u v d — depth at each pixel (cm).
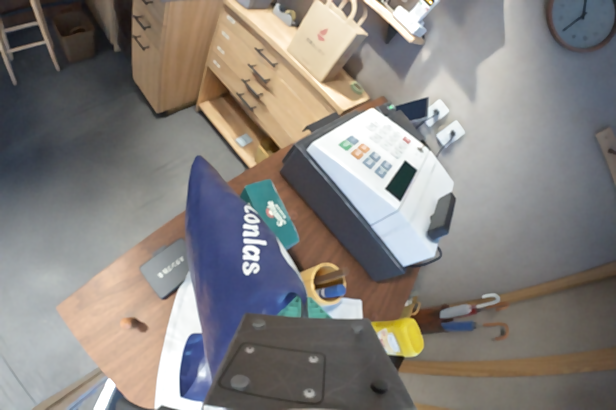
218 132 157.8
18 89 83.1
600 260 71.1
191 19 90.8
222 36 104.1
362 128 54.7
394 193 43.5
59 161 91.4
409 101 100.4
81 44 105.6
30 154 81.6
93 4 115.5
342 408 5.6
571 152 65.3
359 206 46.6
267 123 120.6
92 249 89.4
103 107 116.4
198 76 132.2
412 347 34.8
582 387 50.2
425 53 84.0
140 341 27.2
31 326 59.3
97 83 118.4
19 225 69.7
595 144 57.2
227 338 18.0
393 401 5.8
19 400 43.4
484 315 127.1
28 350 54.5
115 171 109.6
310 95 96.9
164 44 91.7
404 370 139.8
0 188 67.1
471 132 90.3
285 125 114.3
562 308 83.6
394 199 42.7
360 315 48.5
